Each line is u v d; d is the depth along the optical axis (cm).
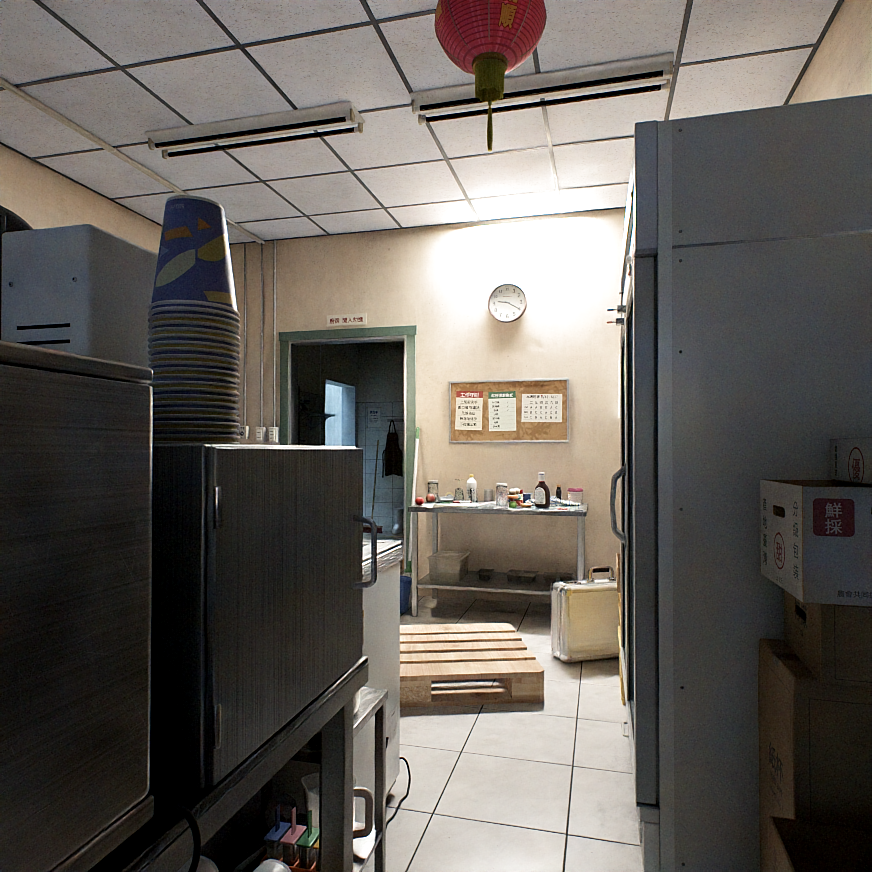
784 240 152.6
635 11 253.7
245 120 333.7
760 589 153.1
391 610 203.3
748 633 153.7
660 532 159.1
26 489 40.2
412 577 430.0
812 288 150.9
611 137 355.5
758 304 153.9
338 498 86.0
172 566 59.5
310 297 519.2
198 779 58.5
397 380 880.4
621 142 360.8
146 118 335.0
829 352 149.9
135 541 49.5
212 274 66.7
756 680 153.1
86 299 65.9
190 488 59.1
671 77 298.8
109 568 46.9
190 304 65.2
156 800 55.5
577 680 311.2
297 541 74.4
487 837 185.2
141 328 73.2
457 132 349.0
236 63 287.5
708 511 156.2
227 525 60.4
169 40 271.6
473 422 482.0
